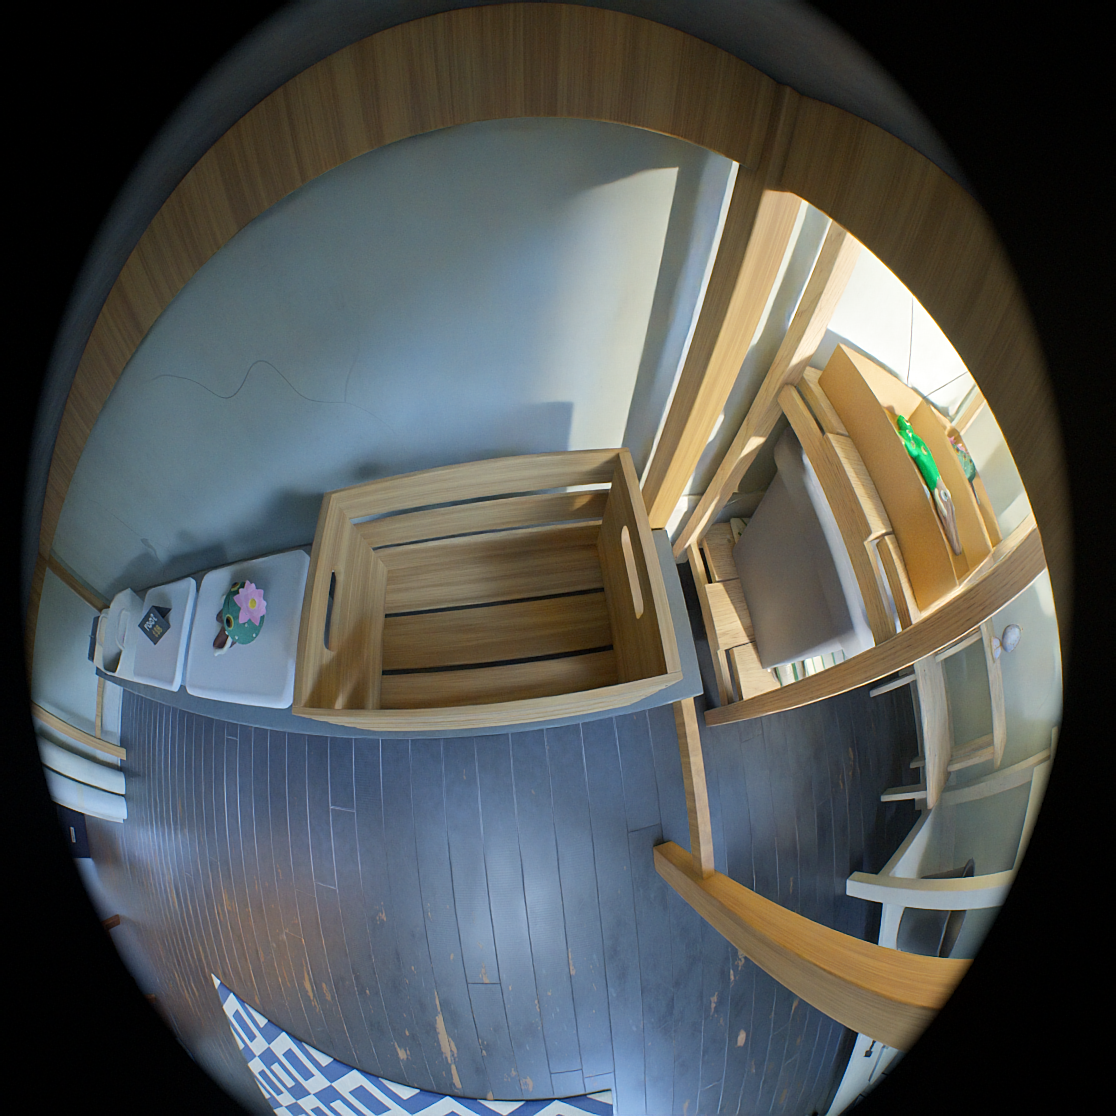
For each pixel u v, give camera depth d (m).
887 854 0.438
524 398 0.442
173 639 0.335
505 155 0.187
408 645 0.476
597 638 0.487
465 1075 0.305
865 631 0.301
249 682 0.330
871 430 0.254
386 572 0.514
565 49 0.075
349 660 0.366
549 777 0.635
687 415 0.364
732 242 0.201
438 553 0.505
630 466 0.365
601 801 0.614
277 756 0.599
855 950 0.086
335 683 0.325
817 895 0.458
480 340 0.357
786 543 0.484
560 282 0.308
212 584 0.384
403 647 0.475
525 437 0.505
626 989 0.433
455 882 0.538
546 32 0.063
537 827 0.593
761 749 0.639
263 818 0.525
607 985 0.441
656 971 0.448
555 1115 0.240
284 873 0.478
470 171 0.194
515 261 0.282
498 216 0.238
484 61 0.079
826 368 0.311
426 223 0.228
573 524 0.499
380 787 0.605
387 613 0.499
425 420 0.442
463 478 0.375
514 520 0.462
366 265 0.244
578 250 0.278
